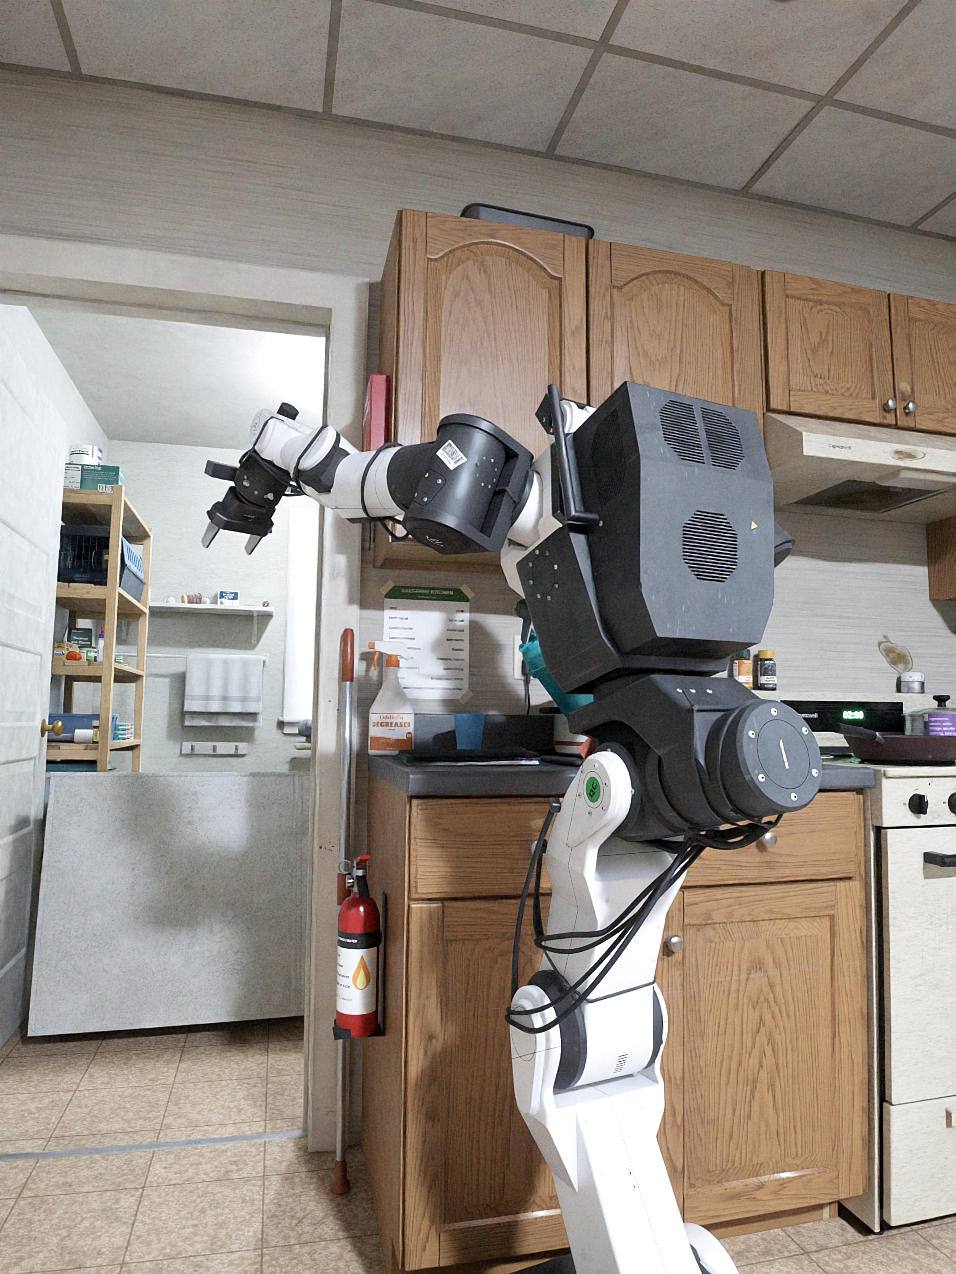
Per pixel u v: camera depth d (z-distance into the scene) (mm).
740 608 902
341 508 1109
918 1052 1456
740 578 905
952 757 1583
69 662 2807
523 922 1341
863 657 2280
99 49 1810
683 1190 1374
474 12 1718
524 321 1774
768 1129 1413
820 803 1498
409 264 1720
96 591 2853
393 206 2065
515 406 1749
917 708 2220
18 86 1863
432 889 1309
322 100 1980
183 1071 2188
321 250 2007
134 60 1845
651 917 990
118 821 2460
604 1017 975
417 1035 1281
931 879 1497
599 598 909
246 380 3420
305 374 3357
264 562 4301
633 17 1722
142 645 3516
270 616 4282
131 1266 1381
